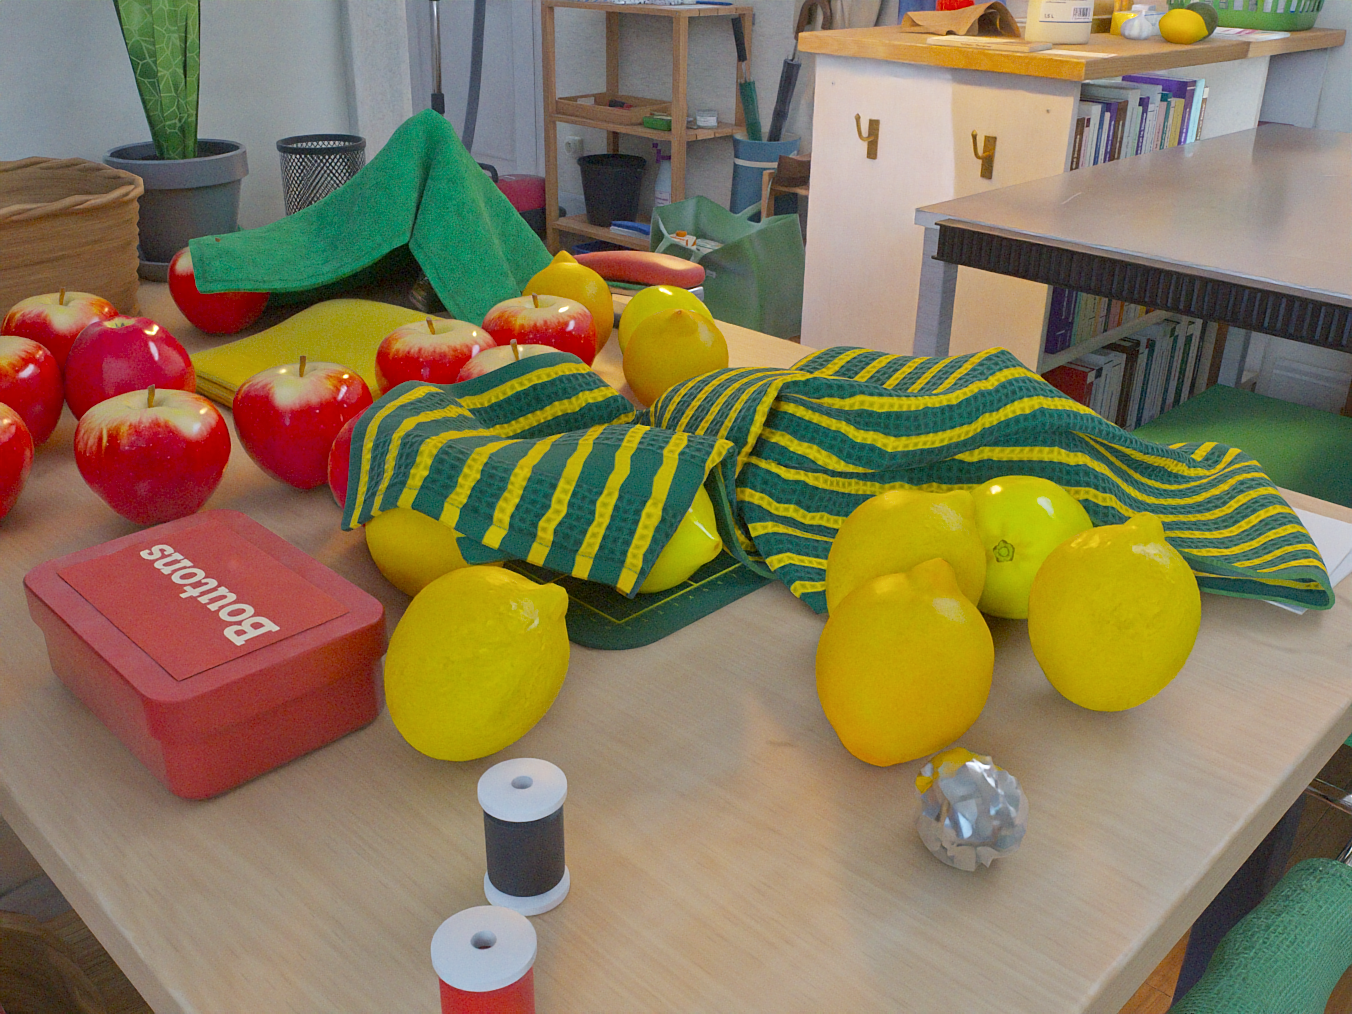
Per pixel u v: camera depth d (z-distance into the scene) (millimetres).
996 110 1982
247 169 1083
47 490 685
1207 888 430
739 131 3734
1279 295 1200
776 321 3302
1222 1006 464
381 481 539
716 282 3355
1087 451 649
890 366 685
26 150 1053
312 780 459
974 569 501
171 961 378
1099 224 1440
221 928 391
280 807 445
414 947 385
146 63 1022
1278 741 487
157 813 440
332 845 427
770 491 611
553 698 456
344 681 470
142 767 464
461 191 946
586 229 3977
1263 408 2278
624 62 4068
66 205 863
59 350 774
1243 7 2451
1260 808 452
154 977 377
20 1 1013
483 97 4636
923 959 383
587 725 493
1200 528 641
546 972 377
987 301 2098
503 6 4414
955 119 2039
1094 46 2034
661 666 532
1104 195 1596
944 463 641
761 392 602
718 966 380
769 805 449
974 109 2009
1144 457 673
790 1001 367
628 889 410
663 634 552
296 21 1189
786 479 612
